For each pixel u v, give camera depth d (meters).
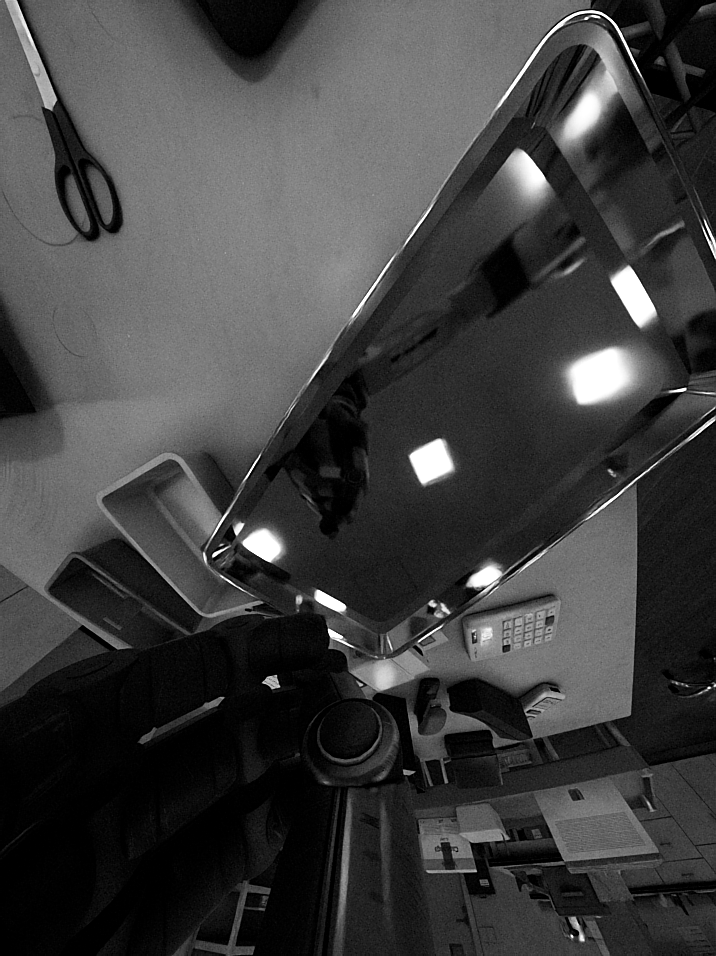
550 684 0.400
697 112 0.312
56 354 0.197
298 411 0.117
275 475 0.149
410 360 0.121
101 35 0.121
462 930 2.405
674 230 0.083
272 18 0.114
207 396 0.211
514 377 0.122
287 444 0.131
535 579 0.291
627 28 0.261
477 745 0.467
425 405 0.130
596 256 0.099
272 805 0.068
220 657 0.069
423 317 0.113
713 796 2.069
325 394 0.123
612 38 0.063
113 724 0.051
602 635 0.339
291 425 0.120
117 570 0.258
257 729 0.071
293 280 0.173
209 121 0.136
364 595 0.191
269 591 0.176
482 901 2.473
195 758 0.060
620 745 0.453
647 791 0.523
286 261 0.168
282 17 0.116
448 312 0.111
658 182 0.077
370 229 0.159
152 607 0.263
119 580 0.250
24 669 0.984
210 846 0.058
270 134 0.139
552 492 0.149
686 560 1.239
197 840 0.058
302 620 0.084
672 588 1.333
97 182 0.149
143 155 0.143
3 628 0.984
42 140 0.140
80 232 0.157
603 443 0.135
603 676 0.389
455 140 0.138
